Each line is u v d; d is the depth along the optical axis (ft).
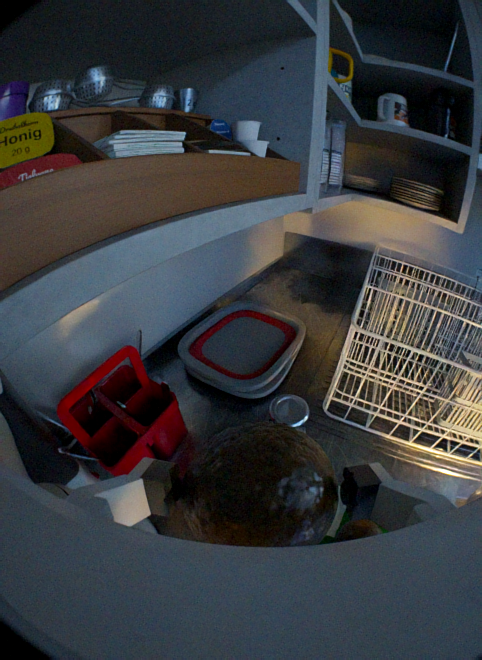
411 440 1.204
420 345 1.801
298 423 0.793
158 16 0.236
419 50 0.973
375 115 1.477
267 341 1.865
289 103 0.639
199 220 0.409
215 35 0.427
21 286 0.178
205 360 1.622
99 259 0.263
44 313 0.211
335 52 0.626
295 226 2.964
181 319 1.901
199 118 0.745
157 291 1.573
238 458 0.238
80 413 0.967
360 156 2.103
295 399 0.875
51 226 0.205
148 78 0.723
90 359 1.209
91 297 0.270
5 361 0.695
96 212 0.258
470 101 0.771
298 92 0.600
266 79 0.605
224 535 0.183
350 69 0.672
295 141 0.721
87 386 0.795
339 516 0.924
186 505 0.230
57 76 0.338
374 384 1.556
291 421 0.794
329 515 0.220
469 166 1.033
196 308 2.034
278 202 0.651
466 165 1.088
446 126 0.960
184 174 0.368
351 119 1.145
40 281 0.195
